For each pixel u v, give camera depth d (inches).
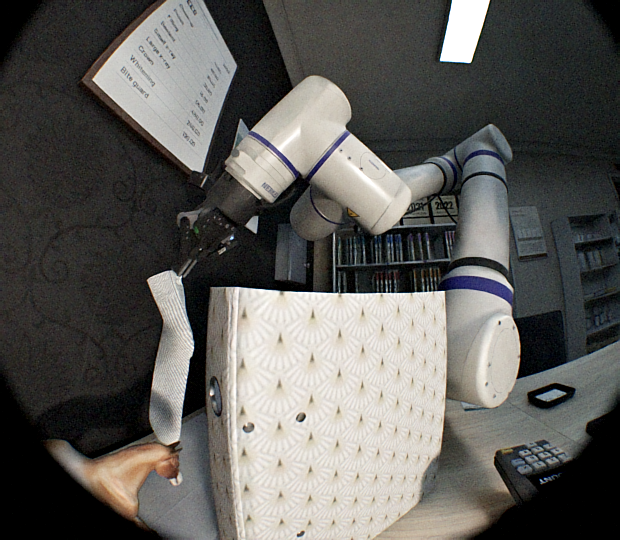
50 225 8.11
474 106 68.97
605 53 28.84
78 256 9.88
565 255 60.49
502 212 16.35
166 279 10.95
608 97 41.97
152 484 6.01
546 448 4.66
